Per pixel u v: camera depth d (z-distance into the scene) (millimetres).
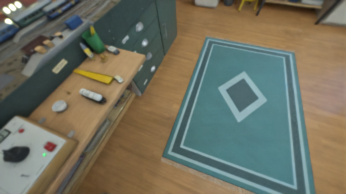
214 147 1077
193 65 1558
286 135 1104
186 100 1313
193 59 1609
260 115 1203
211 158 1036
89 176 1008
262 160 1016
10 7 546
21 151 320
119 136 1157
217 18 2046
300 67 1482
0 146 347
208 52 1655
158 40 1260
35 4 618
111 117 1060
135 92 1314
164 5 1162
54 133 364
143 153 1078
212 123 1181
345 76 1396
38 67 435
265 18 1998
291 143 1071
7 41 512
